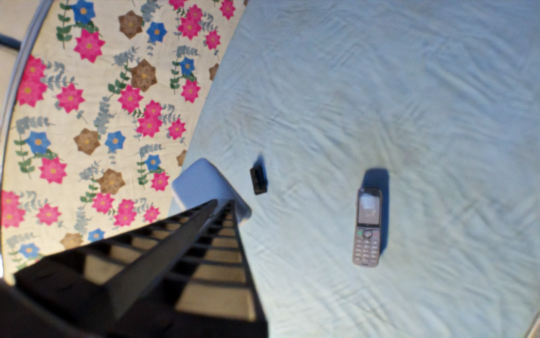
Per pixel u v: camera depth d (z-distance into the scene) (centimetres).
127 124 50.4
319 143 41.9
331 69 44.3
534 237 13.5
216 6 62.3
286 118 48.5
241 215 16.0
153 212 63.5
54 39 30.4
